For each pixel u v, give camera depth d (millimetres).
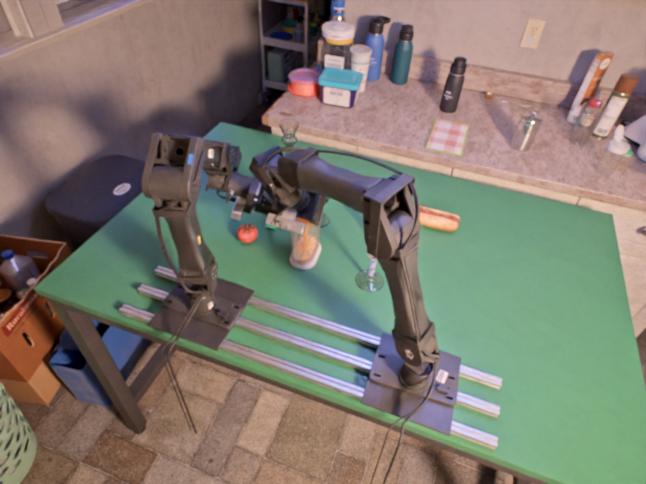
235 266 1210
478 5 1858
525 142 1639
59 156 2002
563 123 1847
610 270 1266
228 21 2996
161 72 2495
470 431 891
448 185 1530
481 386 984
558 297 1183
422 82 2080
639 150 1665
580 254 1309
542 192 1601
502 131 1776
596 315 1145
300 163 833
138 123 2428
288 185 895
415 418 897
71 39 1903
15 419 1518
